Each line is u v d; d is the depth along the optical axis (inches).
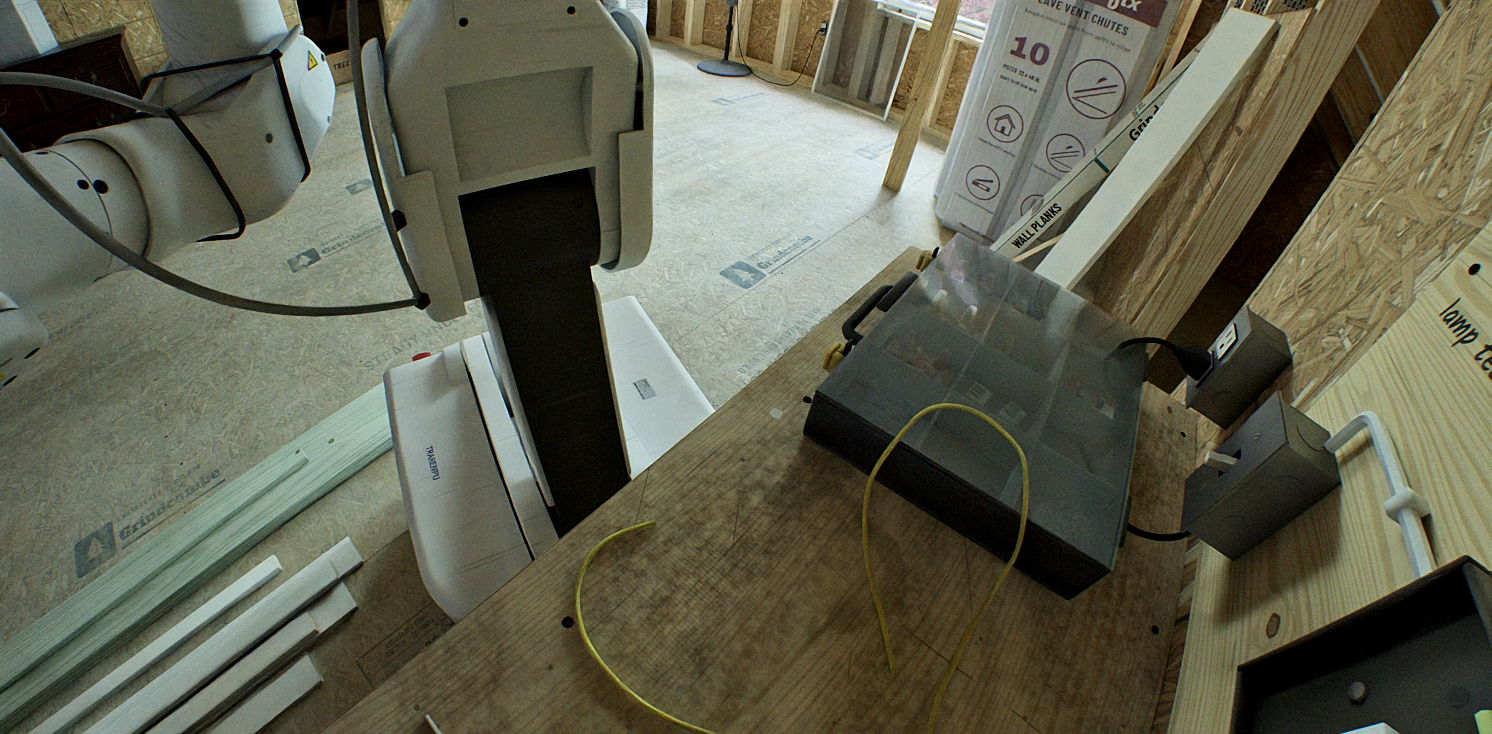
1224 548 11.22
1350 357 10.40
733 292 67.55
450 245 15.68
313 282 60.43
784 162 98.10
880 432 14.62
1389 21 28.48
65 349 44.99
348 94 114.17
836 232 81.34
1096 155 56.58
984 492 13.35
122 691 24.02
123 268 8.06
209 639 28.84
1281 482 9.47
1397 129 11.02
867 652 12.06
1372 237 11.08
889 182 94.75
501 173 15.17
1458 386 6.01
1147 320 42.43
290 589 33.10
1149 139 43.12
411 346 54.70
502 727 9.77
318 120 12.95
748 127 109.55
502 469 26.78
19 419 36.59
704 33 155.93
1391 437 7.36
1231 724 6.47
